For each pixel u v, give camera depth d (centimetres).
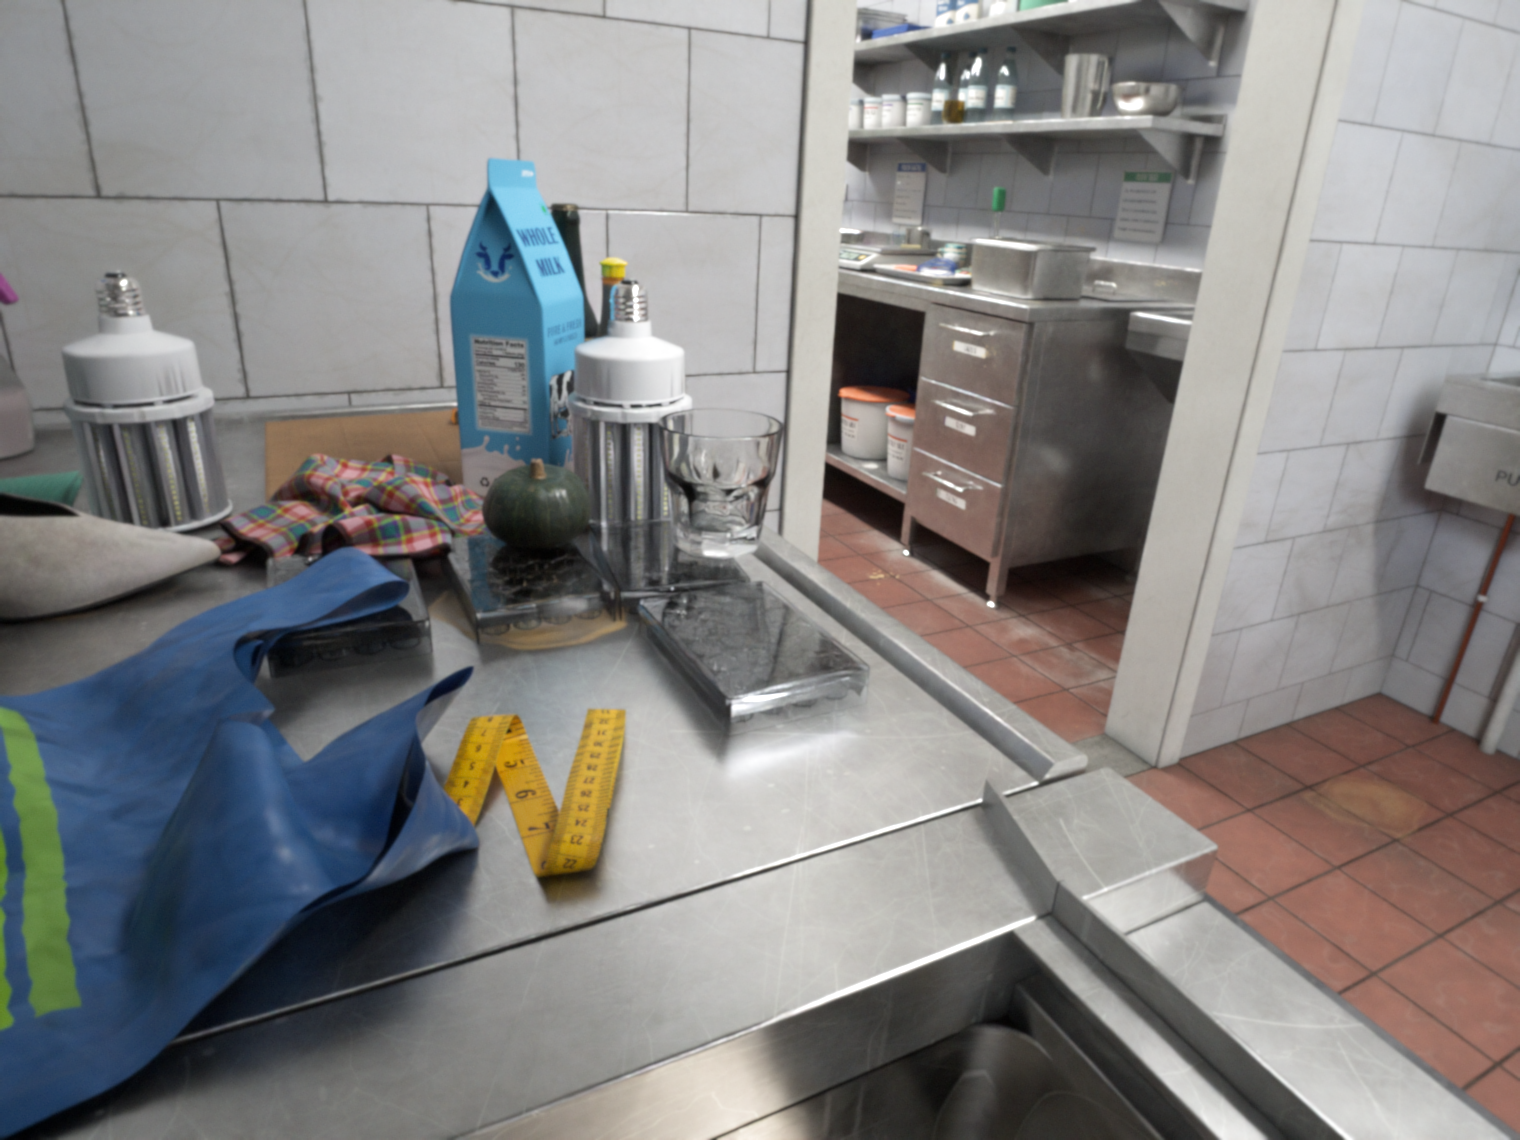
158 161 88.3
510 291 70.9
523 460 75.9
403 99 95.8
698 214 114.6
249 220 93.5
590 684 50.9
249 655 46.8
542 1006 30.9
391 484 66.2
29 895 32.5
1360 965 153.7
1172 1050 30.3
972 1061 37.1
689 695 50.3
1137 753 210.1
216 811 31.7
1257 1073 28.2
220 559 63.0
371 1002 30.6
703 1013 30.9
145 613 56.0
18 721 41.2
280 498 70.1
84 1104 26.5
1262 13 159.9
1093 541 291.2
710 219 115.5
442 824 34.7
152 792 39.5
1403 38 159.4
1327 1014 35.7
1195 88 268.2
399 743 38.8
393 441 92.7
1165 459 192.4
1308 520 199.4
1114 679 244.5
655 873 37.2
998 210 297.4
